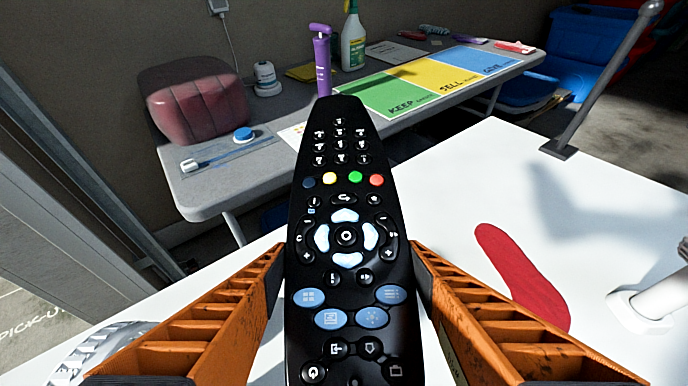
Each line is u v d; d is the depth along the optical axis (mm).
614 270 416
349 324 110
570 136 597
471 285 93
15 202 647
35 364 368
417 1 1428
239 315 78
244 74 1131
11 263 725
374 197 142
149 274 1092
